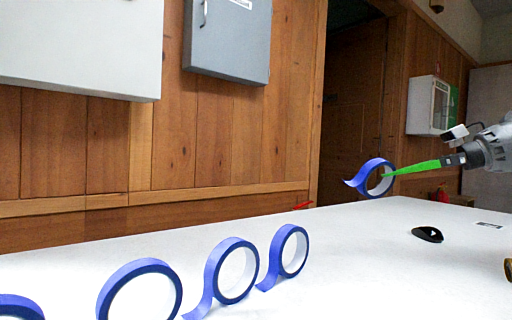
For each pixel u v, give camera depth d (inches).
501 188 117.83
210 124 42.39
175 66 38.30
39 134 29.14
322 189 104.21
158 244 25.57
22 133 28.25
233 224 33.26
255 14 42.65
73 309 15.23
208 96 41.89
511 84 115.84
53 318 14.40
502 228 37.29
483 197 122.52
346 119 96.58
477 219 42.06
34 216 29.28
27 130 28.49
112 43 28.08
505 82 117.34
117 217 34.57
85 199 32.04
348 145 95.80
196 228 30.98
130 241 26.00
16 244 28.46
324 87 104.19
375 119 88.10
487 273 22.55
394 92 85.29
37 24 24.21
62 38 25.41
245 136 46.89
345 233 31.73
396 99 84.79
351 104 95.44
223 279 19.46
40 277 18.54
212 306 16.14
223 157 44.26
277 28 50.23
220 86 43.15
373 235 31.46
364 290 18.84
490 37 139.05
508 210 115.98
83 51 26.51
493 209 119.78
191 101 40.14
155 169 37.31
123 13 28.57
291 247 26.41
